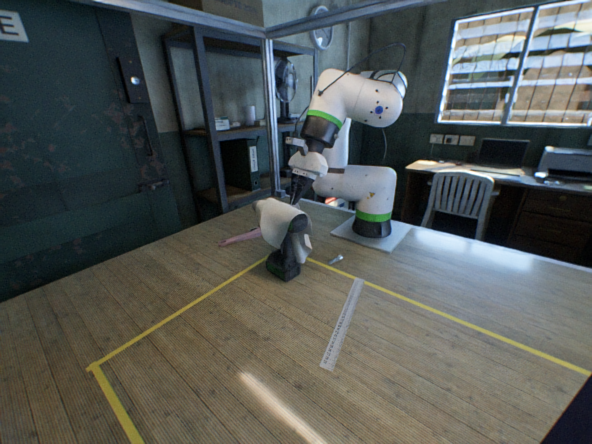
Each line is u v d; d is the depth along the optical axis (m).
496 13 2.095
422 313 0.624
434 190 2.200
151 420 0.423
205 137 1.599
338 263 0.829
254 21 1.336
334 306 0.654
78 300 0.698
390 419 0.416
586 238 1.719
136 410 0.438
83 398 0.458
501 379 0.469
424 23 2.406
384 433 0.398
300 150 0.688
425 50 2.474
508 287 0.699
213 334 0.584
